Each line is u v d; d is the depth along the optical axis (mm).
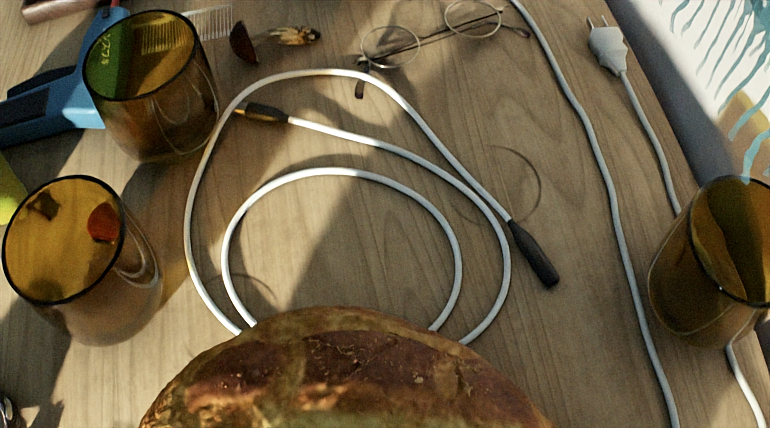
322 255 399
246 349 279
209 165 433
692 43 424
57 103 433
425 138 440
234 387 262
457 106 453
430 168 424
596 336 368
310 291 387
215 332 375
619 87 461
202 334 374
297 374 266
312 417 254
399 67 472
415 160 427
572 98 450
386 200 417
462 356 294
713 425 336
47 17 513
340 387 261
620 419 343
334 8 505
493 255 396
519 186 420
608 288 383
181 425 254
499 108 452
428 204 409
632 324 371
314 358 271
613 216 404
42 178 432
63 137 450
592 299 380
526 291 384
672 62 459
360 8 504
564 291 383
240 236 406
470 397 271
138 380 359
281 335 290
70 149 444
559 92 459
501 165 428
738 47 368
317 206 416
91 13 518
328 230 407
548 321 374
